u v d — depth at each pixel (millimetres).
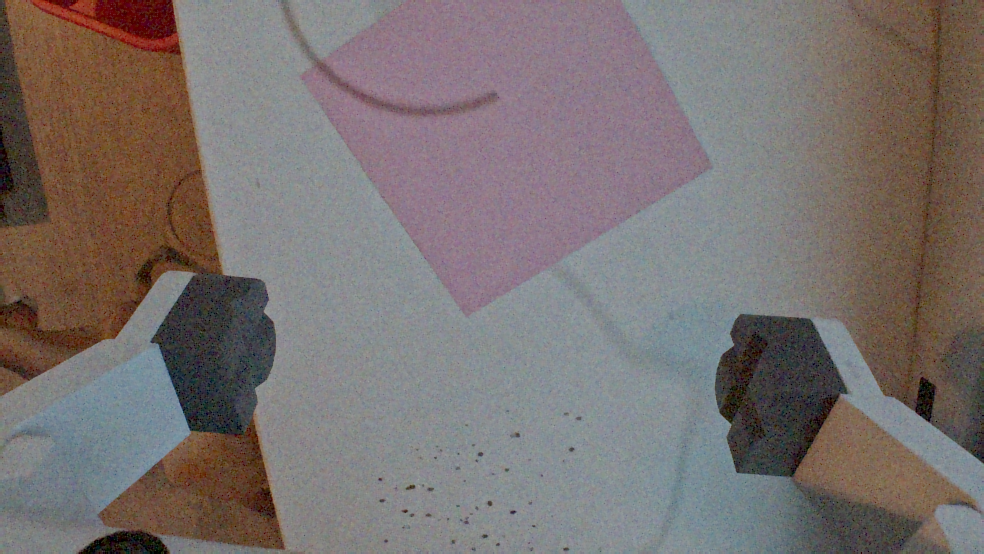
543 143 162
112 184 422
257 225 167
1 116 408
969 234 150
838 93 159
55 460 65
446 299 174
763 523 196
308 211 166
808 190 166
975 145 145
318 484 190
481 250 169
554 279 172
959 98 148
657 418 185
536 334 177
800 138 162
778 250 171
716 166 164
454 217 167
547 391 182
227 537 505
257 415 183
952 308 159
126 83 404
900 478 71
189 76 156
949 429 163
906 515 71
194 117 159
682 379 181
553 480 190
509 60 156
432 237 168
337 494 191
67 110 408
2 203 398
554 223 168
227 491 352
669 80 158
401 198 165
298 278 171
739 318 92
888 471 73
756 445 85
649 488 191
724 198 166
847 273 173
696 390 182
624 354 179
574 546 197
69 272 440
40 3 323
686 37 155
